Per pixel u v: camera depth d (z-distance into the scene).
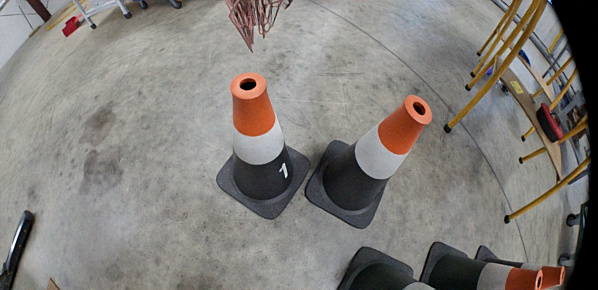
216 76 0.910
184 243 0.657
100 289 0.626
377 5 1.022
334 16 0.992
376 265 0.496
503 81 0.301
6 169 1.060
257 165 0.481
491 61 0.410
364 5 1.028
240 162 0.507
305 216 0.629
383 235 0.555
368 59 0.827
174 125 0.842
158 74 0.994
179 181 0.743
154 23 1.264
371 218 0.572
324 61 0.853
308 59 0.870
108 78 1.090
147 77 1.003
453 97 0.675
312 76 0.828
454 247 0.464
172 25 1.191
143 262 0.650
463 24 0.894
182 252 0.646
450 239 0.480
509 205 0.414
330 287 0.531
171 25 1.194
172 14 1.270
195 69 0.954
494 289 0.178
